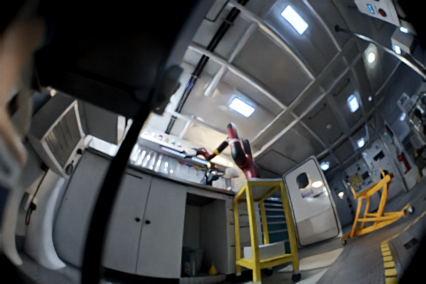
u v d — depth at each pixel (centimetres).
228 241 102.0
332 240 140.3
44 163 34.8
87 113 69.1
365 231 60.8
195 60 135.7
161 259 69.8
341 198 306.5
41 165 33.2
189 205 163.3
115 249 58.6
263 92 162.8
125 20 15.3
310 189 236.5
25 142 19.8
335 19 69.9
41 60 11.0
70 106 35.6
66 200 56.0
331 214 170.8
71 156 45.7
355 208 227.6
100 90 25.6
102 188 17.8
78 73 20.2
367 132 195.0
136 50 20.1
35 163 28.5
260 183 95.6
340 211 290.2
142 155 170.4
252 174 118.7
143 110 30.9
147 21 16.3
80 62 19.1
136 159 158.1
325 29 85.1
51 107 29.2
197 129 214.3
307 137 222.1
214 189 125.1
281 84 151.9
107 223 15.2
